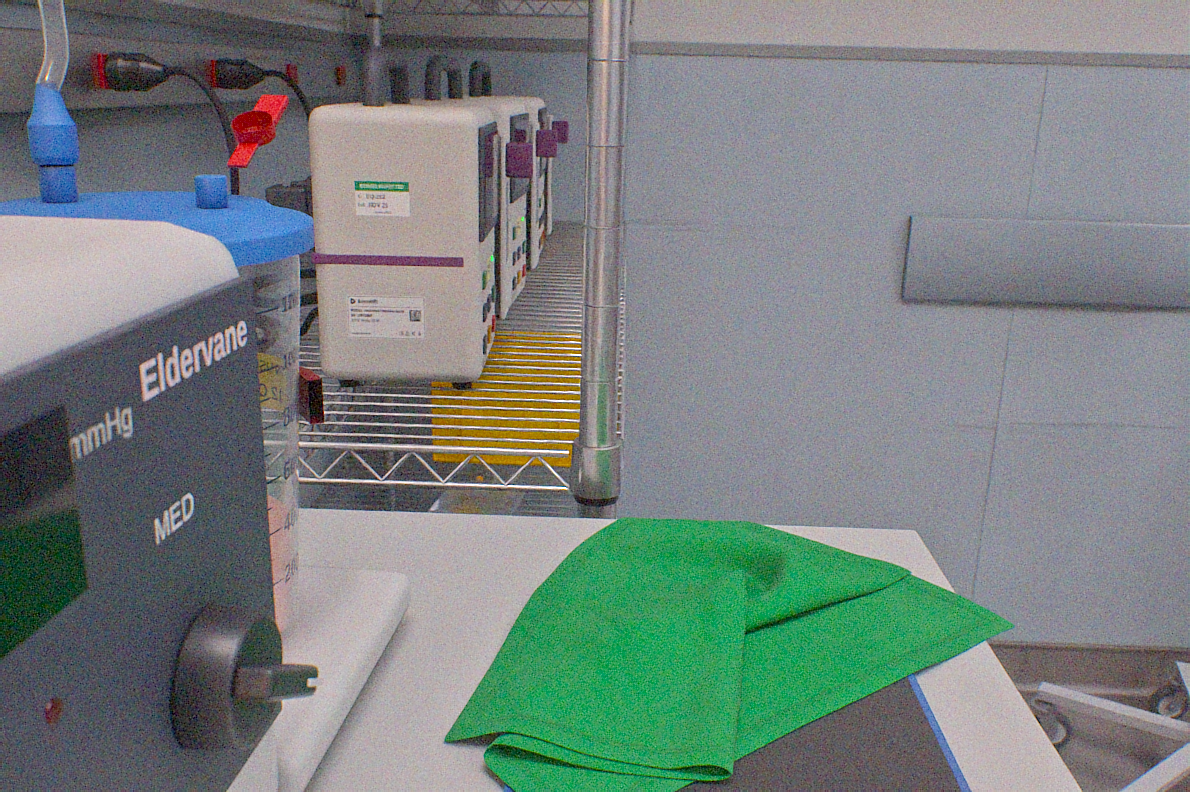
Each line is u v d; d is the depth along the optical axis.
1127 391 1.970
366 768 0.423
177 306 0.269
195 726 0.276
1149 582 2.080
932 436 2.007
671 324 1.961
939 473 2.028
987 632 0.541
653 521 0.665
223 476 0.300
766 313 1.949
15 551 0.207
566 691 0.457
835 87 1.830
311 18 1.605
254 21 1.353
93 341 0.232
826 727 0.451
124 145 1.019
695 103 1.845
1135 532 2.050
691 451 2.032
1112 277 1.889
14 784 0.212
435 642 0.519
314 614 0.482
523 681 0.474
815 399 1.994
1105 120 1.832
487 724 0.441
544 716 0.440
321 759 0.408
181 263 0.283
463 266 0.794
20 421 0.208
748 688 0.477
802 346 1.965
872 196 1.882
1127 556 2.065
